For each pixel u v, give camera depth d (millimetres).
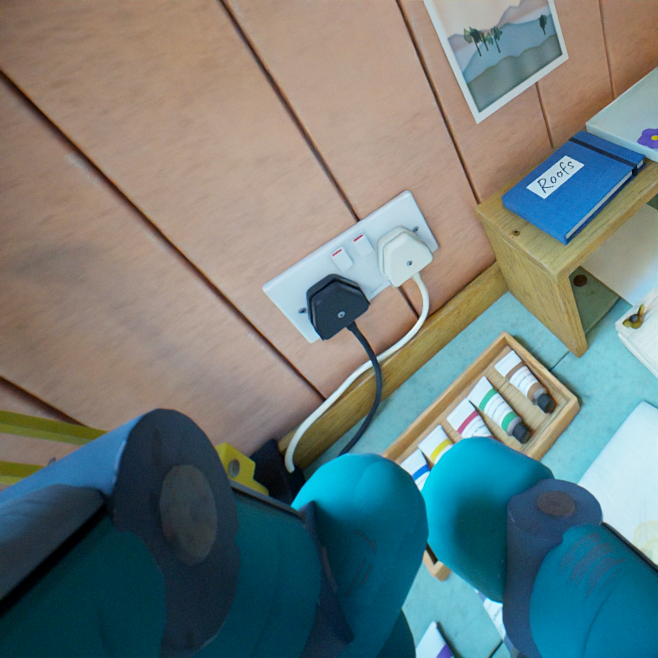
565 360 514
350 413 495
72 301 329
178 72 326
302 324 441
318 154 422
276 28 358
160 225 349
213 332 400
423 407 505
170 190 346
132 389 373
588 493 83
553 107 586
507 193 503
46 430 269
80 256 324
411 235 479
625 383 481
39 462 346
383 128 443
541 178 510
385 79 428
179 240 360
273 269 416
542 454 441
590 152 529
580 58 589
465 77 480
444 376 528
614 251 613
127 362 364
